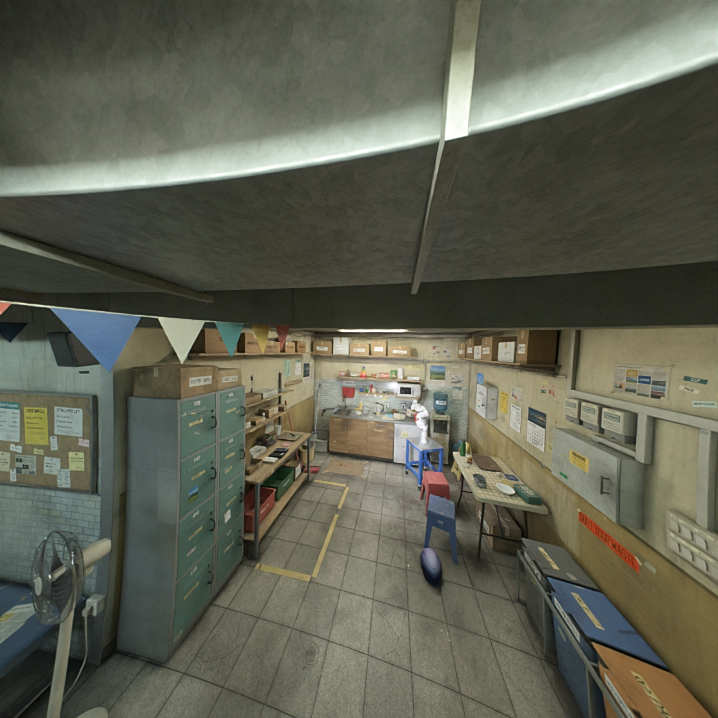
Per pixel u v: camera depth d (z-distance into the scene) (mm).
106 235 354
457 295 973
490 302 946
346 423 4044
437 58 175
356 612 1734
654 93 157
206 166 224
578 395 1631
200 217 289
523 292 918
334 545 2271
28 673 1556
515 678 1480
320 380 4718
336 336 4590
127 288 671
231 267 459
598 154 194
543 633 1646
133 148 241
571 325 889
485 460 2736
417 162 196
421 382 4250
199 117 222
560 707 1406
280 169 209
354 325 1084
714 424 1008
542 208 257
